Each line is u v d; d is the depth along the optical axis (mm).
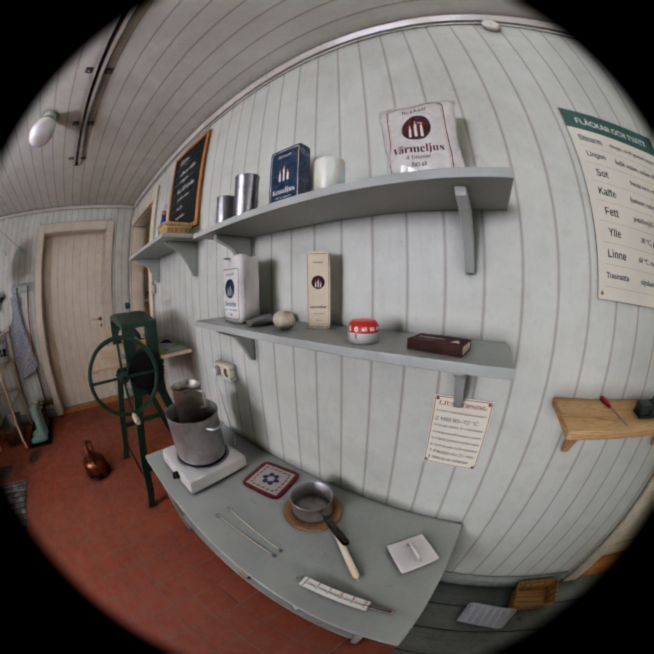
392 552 483
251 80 772
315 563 468
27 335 1054
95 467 915
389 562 458
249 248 895
